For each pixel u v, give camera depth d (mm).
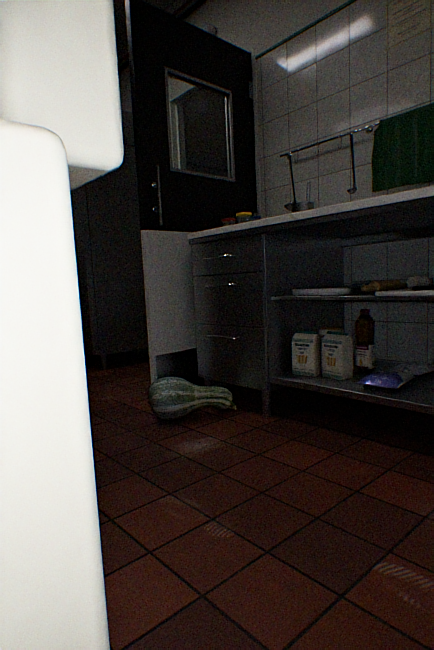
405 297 1440
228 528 1103
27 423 242
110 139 339
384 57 2008
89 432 272
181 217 2318
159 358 2270
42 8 300
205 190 2424
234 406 2090
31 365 241
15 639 245
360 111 2128
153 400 1924
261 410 2084
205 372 2237
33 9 296
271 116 2550
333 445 1610
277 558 975
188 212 2349
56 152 245
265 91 2562
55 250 247
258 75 2588
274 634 767
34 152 236
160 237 2232
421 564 932
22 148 231
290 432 1768
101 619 283
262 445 1644
